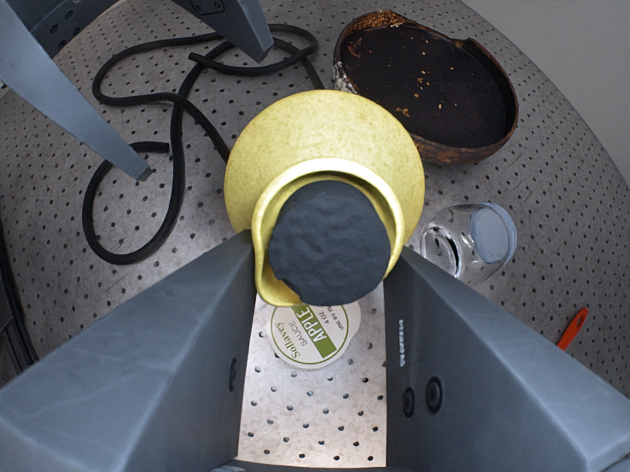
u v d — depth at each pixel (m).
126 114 0.351
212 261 0.069
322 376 0.294
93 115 0.070
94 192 0.320
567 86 0.430
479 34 0.463
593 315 0.337
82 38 0.392
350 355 0.302
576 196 0.386
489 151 0.319
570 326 0.322
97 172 0.315
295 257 0.070
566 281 0.346
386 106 0.352
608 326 0.335
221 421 0.054
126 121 0.349
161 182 0.331
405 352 0.080
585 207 0.383
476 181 0.368
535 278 0.342
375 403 0.290
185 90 0.356
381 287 0.322
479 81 0.385
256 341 0.297
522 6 0.392
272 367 0.292
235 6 0.091
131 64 0.376
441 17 0.463
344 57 0.365
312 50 0.377
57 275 0.288
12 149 0.322
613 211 0.392
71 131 0.066
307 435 0.276
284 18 0.419
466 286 0.073
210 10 0.098
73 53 0.381
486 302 0.063
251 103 0.368
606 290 0.350
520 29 0.434
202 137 0.350
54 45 0.073
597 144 0.430
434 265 0.089
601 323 0.335
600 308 0.341
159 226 0.317
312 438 0.275
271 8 0.426
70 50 0.383
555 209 0.373
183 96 0.354
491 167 0.377
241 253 0.078
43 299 0.277
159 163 0.336
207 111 0.360
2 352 0.246
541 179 0.384
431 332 0.066
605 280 0.354
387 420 0.084
